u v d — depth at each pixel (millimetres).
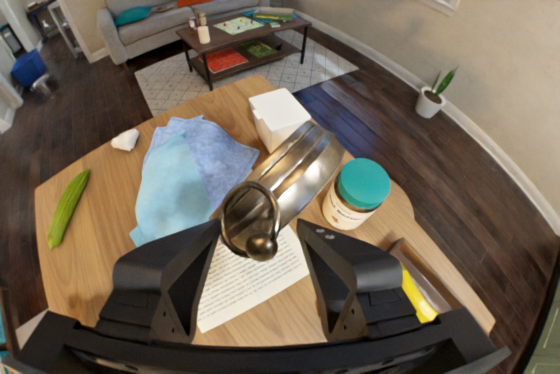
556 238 1110
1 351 551
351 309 70
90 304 282
